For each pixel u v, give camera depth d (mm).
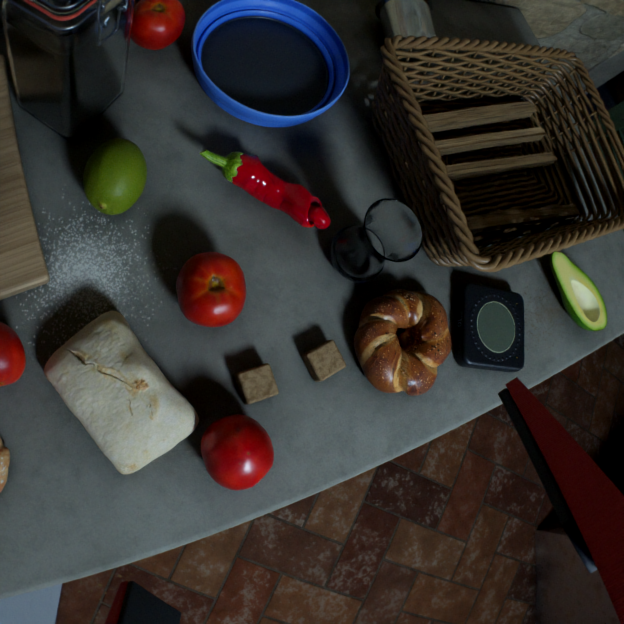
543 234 599
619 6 805
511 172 645
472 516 1561
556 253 616
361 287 541
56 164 453
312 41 578
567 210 647
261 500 464
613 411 1886
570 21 859
